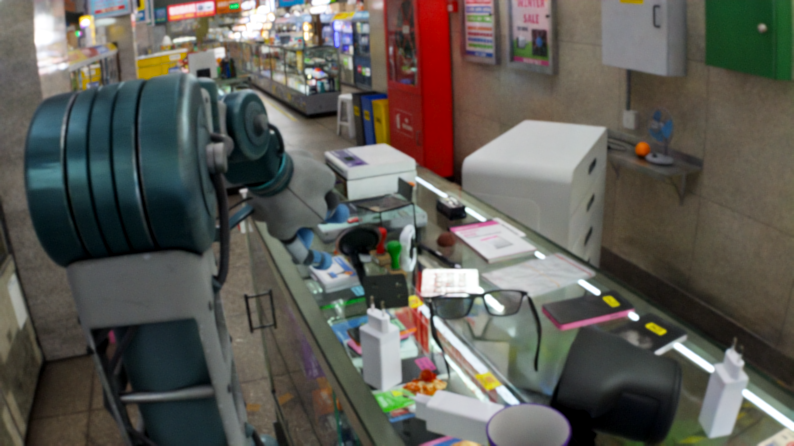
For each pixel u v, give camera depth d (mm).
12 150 2149
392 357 703
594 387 536
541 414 528
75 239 261
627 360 571
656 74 2510
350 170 1368
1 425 1635
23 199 2234
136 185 256
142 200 260
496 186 1948
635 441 561
